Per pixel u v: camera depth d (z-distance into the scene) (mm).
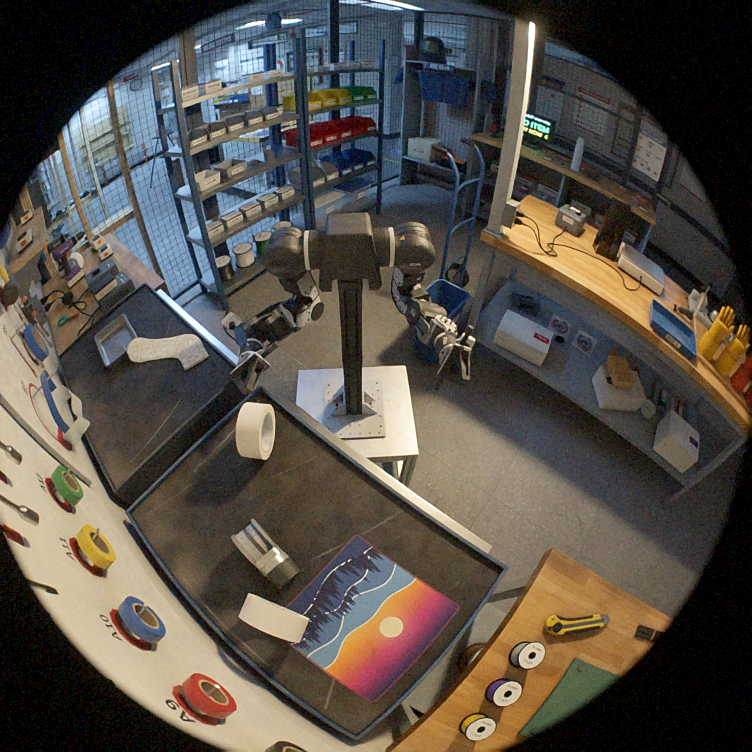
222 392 832
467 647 1044
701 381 975
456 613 543
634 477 1632
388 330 2309
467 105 2834
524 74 797
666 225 3048
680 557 1245
